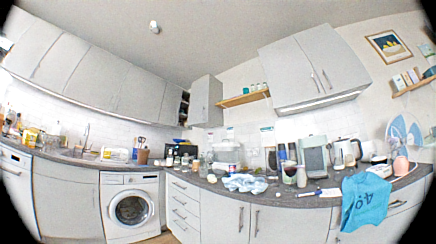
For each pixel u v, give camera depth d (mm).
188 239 498
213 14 865
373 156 244
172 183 776
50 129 363
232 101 1228
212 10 825
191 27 994
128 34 936
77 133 644
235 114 1336
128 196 586
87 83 679
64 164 279
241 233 355
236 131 1236
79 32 624
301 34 735
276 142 914
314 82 596
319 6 582
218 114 1359
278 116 972
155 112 1322
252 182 560
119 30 850
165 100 1495
